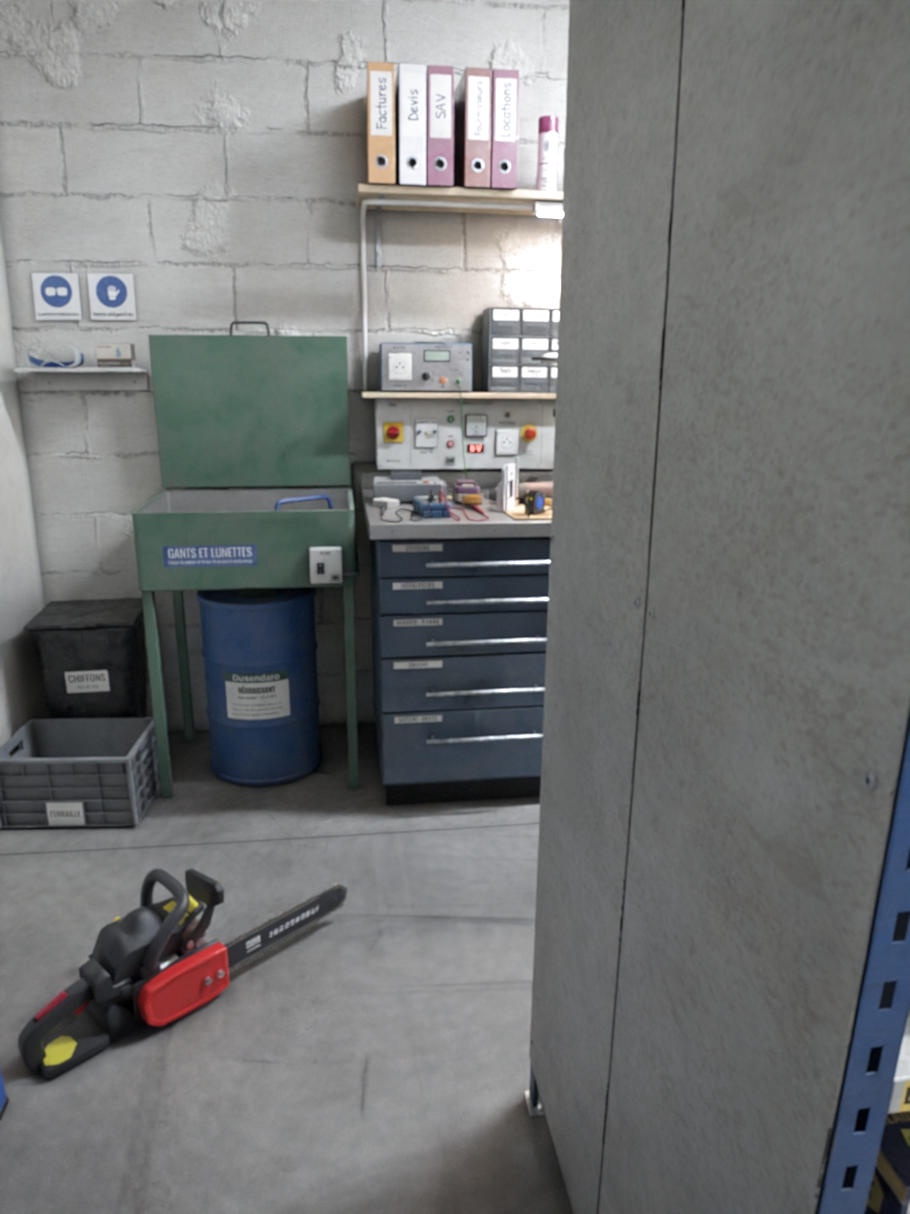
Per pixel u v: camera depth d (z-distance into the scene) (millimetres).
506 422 2794
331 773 2738
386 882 2148
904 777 463
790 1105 581
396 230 2698
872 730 483
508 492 2396
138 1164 1351
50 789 2338
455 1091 1509
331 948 1894
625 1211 953
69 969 1807
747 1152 647
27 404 2683
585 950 1098
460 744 2447
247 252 2654
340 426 2768
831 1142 536
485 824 2434
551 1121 1315
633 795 898
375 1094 1501
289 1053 1591
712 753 700
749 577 627
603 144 928
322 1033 1643
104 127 2502
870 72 460
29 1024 1519
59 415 2706
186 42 2472
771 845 604
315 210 2649
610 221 914
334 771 2753
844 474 503
